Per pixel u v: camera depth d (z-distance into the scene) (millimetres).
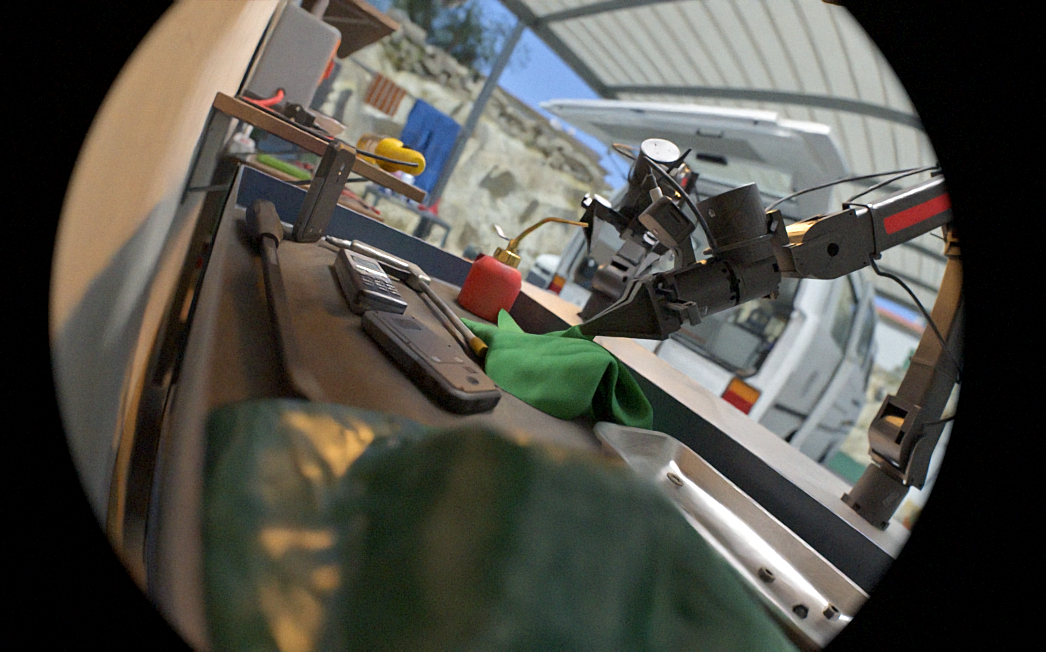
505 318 583
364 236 583
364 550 103
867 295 2266
